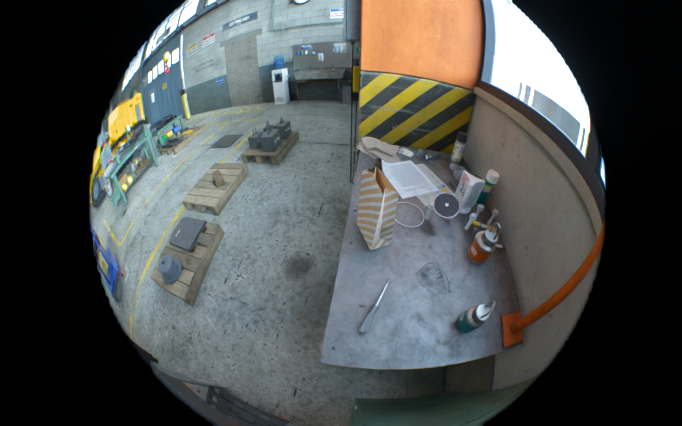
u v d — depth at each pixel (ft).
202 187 6.521
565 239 1.080
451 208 2.314
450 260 2.130
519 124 1.900
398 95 3.680
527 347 1.075
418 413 1.120
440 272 2.021
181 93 14.205
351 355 1.418
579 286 0.591
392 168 3.469
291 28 11.582
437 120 3.884
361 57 3.239
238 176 7.161
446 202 2.371
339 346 1.482
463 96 3.368
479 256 1.964
